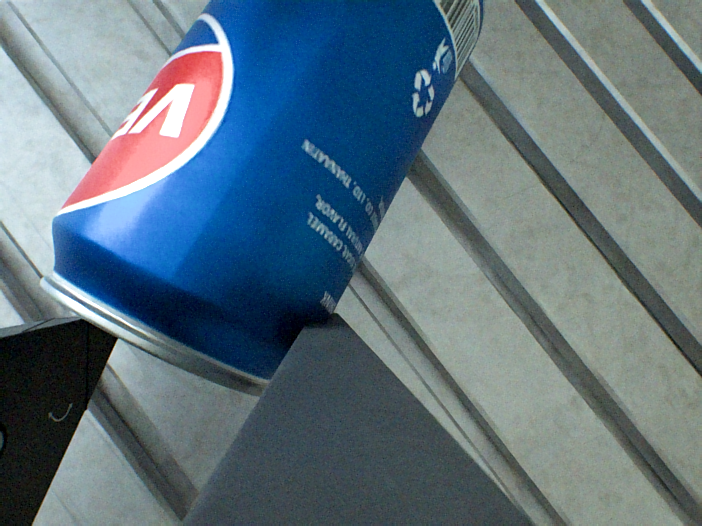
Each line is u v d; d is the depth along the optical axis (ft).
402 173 0.367
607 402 0.532
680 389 0.528
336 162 0.299
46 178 0.457
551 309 0.520
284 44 0.291
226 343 0.280
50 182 0.457
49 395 0.309
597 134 0.570
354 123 0.304
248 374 0.306
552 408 0.499
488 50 0.566
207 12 0.324
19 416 0.281
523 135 0.568
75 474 0.417
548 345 0.554
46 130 0.465
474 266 0.514
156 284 0.257
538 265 0.527
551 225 0.538
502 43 0.571
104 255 0.260
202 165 0.270
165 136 0.278
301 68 0.290
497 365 0.498
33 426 0.293
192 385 0.445
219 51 0.294
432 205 0.561
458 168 0.532
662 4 0.622
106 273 0.263
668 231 0.562
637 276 0.560
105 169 0.286
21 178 0.453
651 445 0.515
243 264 0.271
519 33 0.578
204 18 0.321
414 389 0.479
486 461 0.482
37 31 0.481
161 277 0.256
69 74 0.478
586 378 0.537
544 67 0.575
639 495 0.498
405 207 0.513
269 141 0.279
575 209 0.575
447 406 0.521
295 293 0.295
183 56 0.308
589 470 0.494
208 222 0.265
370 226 0.346
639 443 0.532
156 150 0.276
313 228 0.295
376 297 0.530
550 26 0.601
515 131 0.575
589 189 0.555
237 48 0.292
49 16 0.485
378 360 0.204
